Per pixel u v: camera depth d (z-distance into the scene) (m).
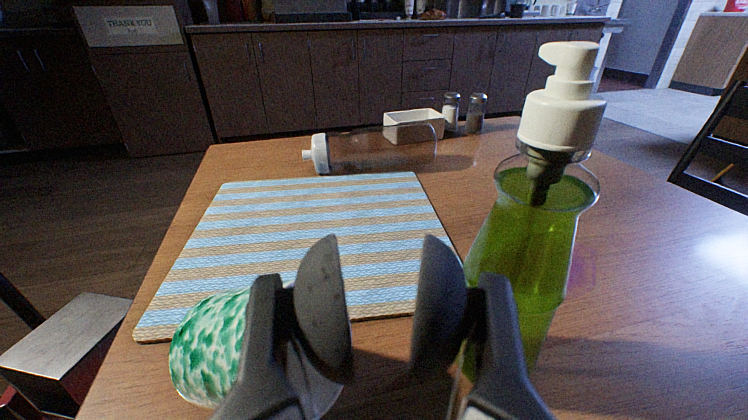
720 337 0.276
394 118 0.714
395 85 2.742
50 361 0.378
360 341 0.277
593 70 3.670
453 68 2.796
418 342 0.070
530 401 0.056
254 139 2.747
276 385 0.059
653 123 3.113
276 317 0.078
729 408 0.227
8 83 2.176
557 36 2.891
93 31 2.093
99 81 2.214
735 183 2.053
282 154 0.637
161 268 0.358
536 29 2.810
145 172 2.301
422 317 0.070
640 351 0.265
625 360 0.259
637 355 0.262
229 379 0.168
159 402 0.235
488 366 0.063
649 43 4.420
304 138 0.715
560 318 0.295
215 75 2.371
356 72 2.610
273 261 0.359
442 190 0.504
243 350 0.065
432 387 0.242
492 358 0.065
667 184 0.512
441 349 0.072
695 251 0.372
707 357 0.260
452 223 0.426
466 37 2.693
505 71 2.932
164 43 2.218
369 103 2.763
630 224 0.419
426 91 2.838
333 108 2.707
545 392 0.238
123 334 0.286
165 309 0.303
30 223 1.760
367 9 2.849
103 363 0.262
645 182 0.518
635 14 4.542
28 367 0.372
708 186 0.749
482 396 0.057
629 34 4.657
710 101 3.791
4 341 1.127
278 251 0.374
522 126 0.158
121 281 1.372
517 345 0.066
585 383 0.244
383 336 0.281
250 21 2.493
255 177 0.551
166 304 0.308
